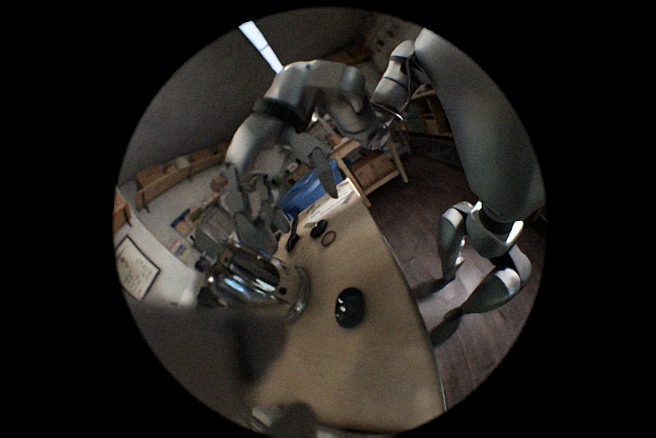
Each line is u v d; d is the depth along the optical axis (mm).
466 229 225
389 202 1500
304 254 233
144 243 327
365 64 1647
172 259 532
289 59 1150
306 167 2864
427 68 63
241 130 80
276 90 75
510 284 81
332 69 68
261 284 123
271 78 1456
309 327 125
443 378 228
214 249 1154
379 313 95
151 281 295
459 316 415
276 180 2987
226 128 1915
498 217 111
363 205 215
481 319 307
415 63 75
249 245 141
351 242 178
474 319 342
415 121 1754
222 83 771
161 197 814
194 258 1080
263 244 122
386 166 1450
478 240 174
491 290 129
